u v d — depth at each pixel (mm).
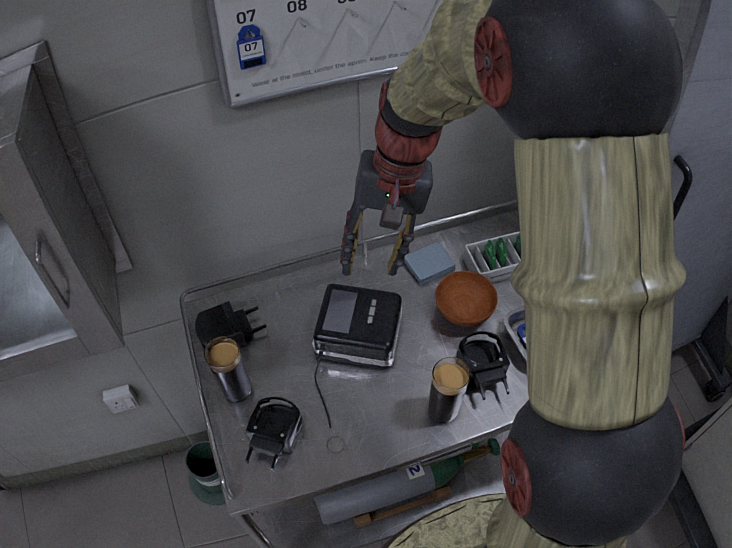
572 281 276
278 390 1100
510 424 1057
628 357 277
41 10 698
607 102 242
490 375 1066
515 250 1244
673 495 1587
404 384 1107
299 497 986
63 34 748
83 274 870
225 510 1774
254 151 1075
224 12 821
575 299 272
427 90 498
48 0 691
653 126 257
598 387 284
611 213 260
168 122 956
